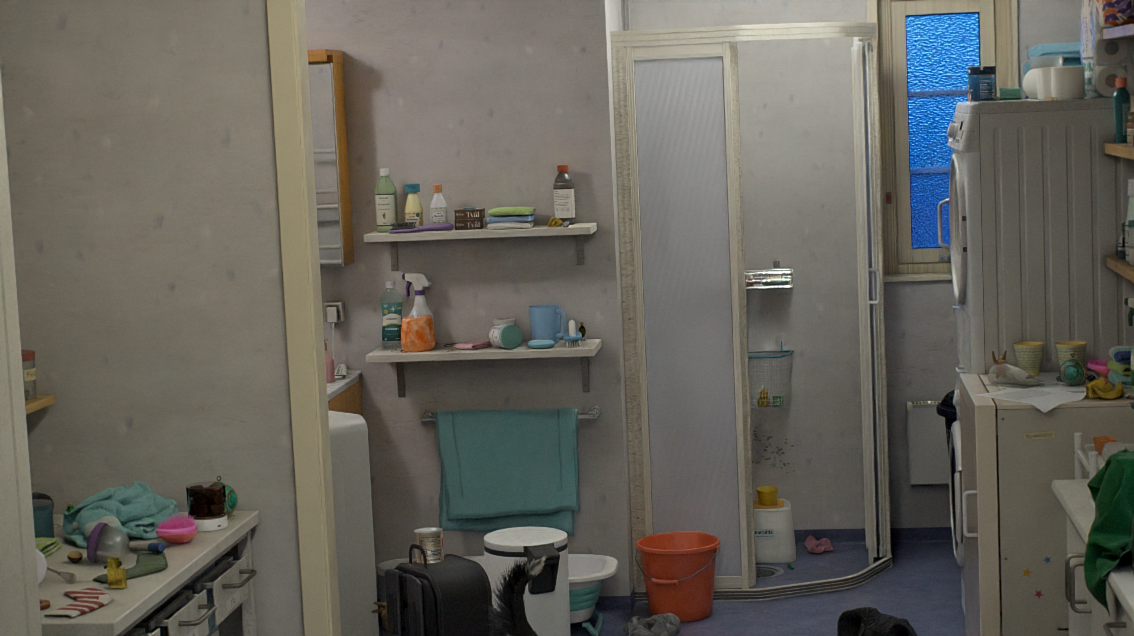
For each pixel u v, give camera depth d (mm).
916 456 7703
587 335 6871
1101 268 6028
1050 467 5502
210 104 4370
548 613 6173
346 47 6860
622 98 6907
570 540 6957
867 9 7609
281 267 4391
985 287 6075
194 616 4031
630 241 6958
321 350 4448
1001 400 5573
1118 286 6031
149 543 4016
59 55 4398
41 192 4436
